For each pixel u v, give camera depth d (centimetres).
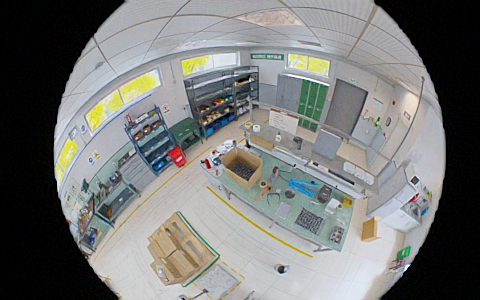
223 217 209.5
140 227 165.2
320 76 299.9
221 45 259.0
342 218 118.8
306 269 124.4
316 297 71.2
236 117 457.7
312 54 265.9
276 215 136.7
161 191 243.8
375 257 80.5
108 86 98.3
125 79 132.2
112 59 34.0
